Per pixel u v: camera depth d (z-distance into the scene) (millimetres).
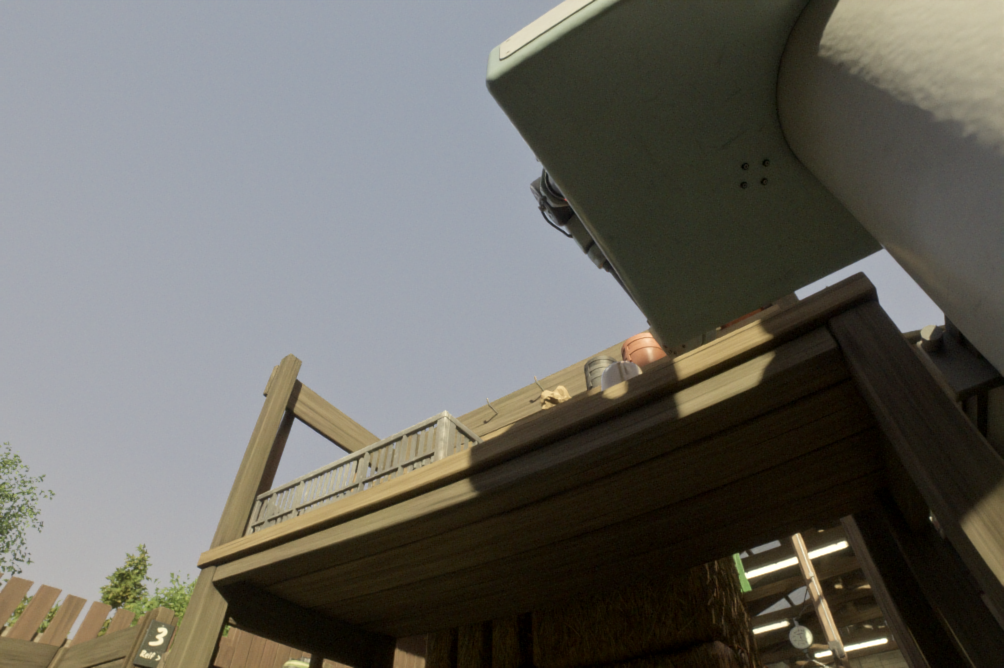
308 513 885
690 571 1041
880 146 217
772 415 664
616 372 744
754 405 649
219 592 965
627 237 389
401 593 1060
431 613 1145
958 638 641
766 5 278
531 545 899
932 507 410
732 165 349
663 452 713
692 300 430
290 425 1461
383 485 812
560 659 1072
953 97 179
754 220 378
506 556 929
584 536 879
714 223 381
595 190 363
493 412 1619
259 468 1205
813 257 400
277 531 906
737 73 306
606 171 354
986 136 164
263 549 928
